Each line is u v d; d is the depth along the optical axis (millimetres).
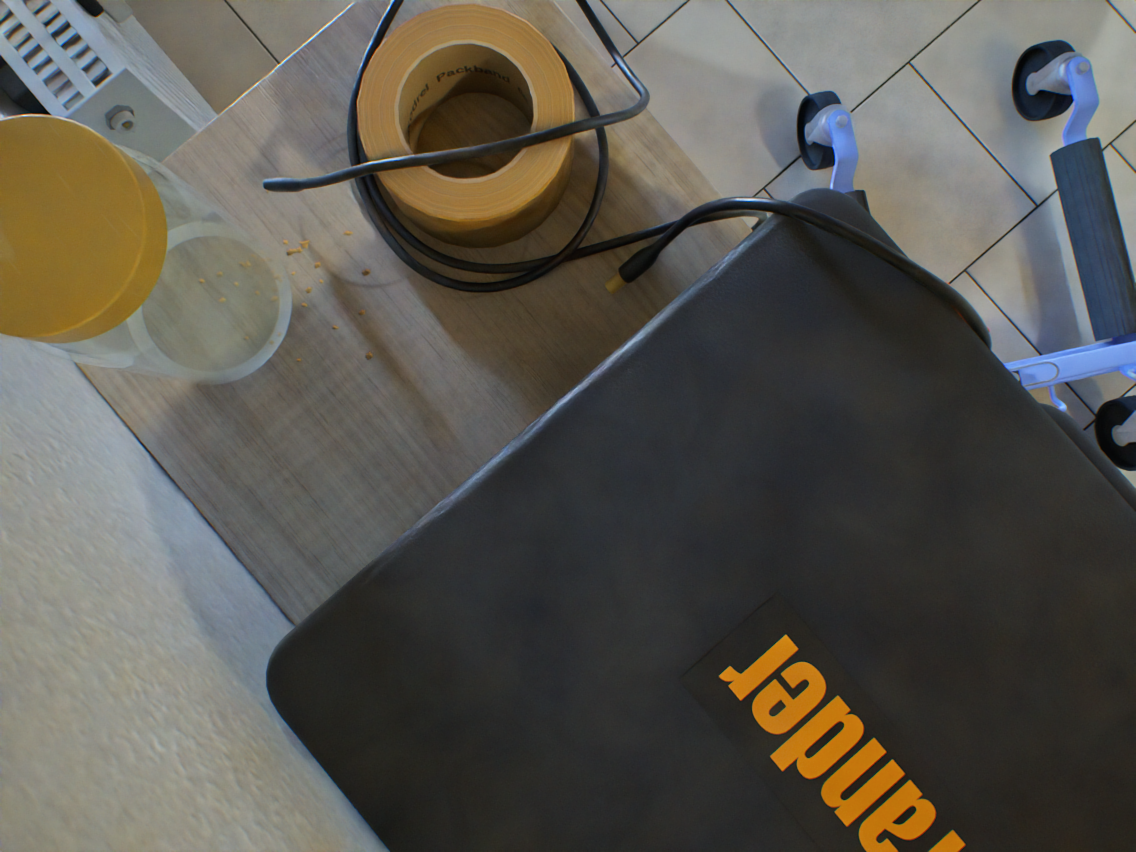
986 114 1380
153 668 284
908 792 287
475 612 291
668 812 287
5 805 197
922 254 1369
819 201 299
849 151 1230
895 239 1370
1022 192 1373
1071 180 1266
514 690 290
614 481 293
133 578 314
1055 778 288
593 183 411
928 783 287
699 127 1381
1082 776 288
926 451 294
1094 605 291
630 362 296
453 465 404
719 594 291
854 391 295
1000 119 1380
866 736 288
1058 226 1370
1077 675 290
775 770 288
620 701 289
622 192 410
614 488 293
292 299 408
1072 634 290
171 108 690
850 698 289
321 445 404
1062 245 1369
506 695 290
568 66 408
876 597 291
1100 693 289
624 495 293
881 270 297
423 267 403
